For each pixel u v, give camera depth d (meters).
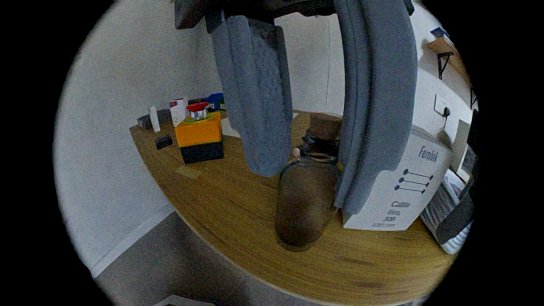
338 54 0.373
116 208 0.414
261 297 0.416
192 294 0.358
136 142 0.284
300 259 0.082
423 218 0.071
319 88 0.480
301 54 0.445
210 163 0.200
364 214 0.086
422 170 0.050
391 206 0.073
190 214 0.115
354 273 0.061
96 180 0.284
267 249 0.091
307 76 0.481
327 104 0.493
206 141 0.190
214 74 0.716
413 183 0.057
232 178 0.170
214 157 0.207
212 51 0.642
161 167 0.183
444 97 0.139
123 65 0.302
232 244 0.093
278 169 0.073
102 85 0.224
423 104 0.242
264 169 0.062
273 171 0.068
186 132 0.173
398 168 0.060
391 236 0.078
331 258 0.078
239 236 0.101
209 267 0.547
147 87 0.512
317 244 0.092
